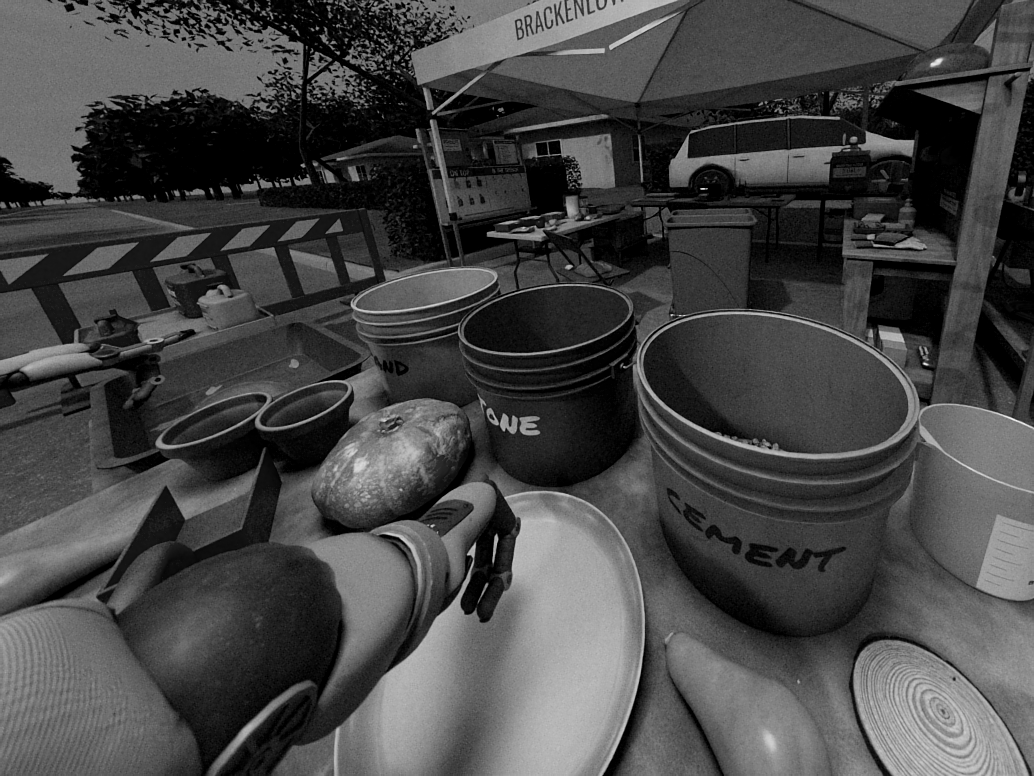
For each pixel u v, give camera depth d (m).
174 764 0.091
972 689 0.259
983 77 1.130
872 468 0.246
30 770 0.075
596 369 0.430
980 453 0.373
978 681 0.269
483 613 0.265
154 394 1.191
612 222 3.700
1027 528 0.286
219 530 0.425
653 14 2.842
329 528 0.423
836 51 3.278
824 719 0.256
